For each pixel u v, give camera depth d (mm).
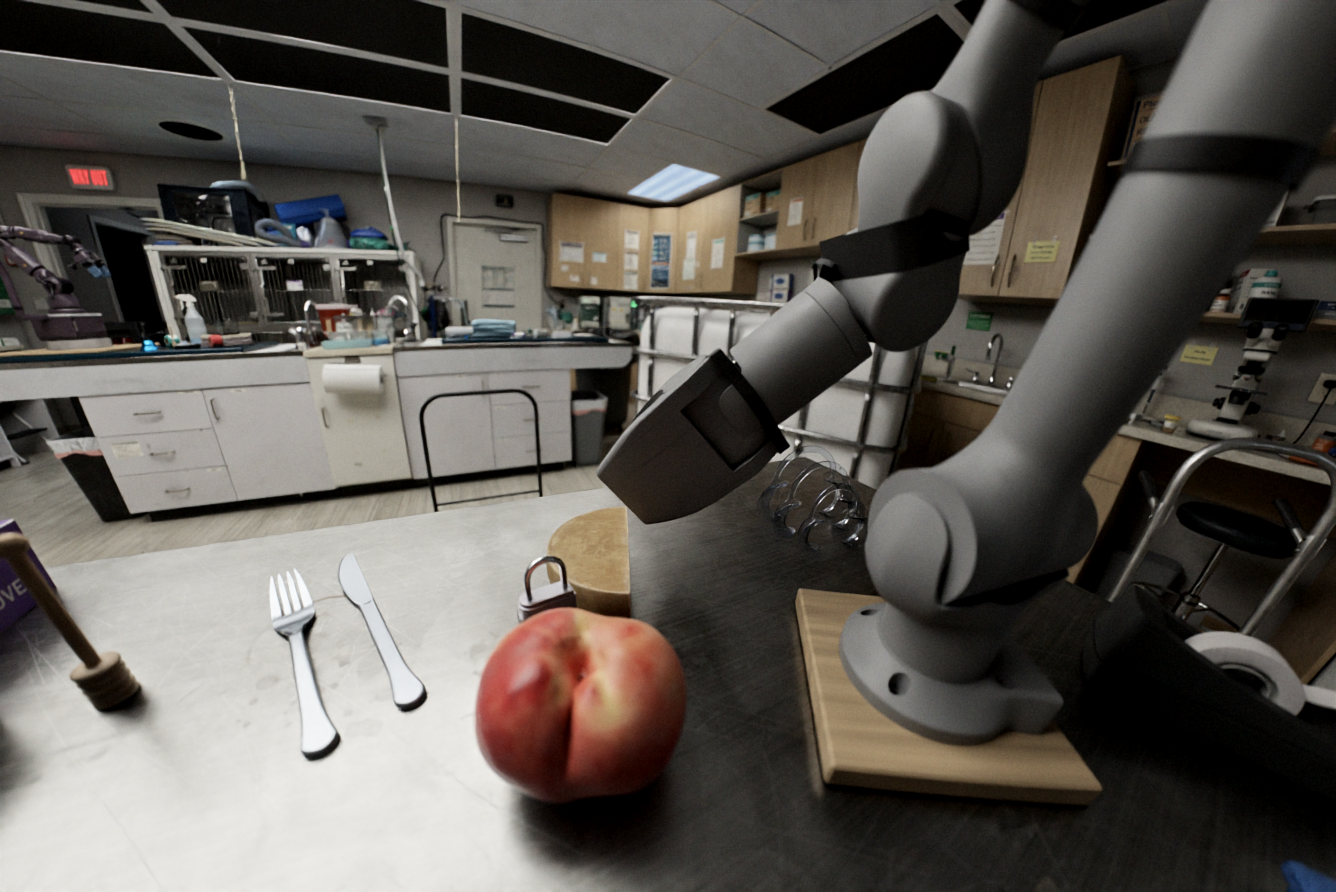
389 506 2153
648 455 274
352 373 1852
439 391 2244
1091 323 118
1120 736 183
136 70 1593
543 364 2482
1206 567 1118
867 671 205
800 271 3395
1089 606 296
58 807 119
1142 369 112
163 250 2383
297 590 266
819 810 159
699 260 4239
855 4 1334
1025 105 151
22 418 2324
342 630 237
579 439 2857
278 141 2596
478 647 241
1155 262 100
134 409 1535
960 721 172
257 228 2640
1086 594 312
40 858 104
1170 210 94
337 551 318
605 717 135
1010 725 176
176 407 1621
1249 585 1243
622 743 132
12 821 111
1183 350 1375
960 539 148
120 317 3443
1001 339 1959
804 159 2941
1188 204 90
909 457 2117
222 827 127
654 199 4440
